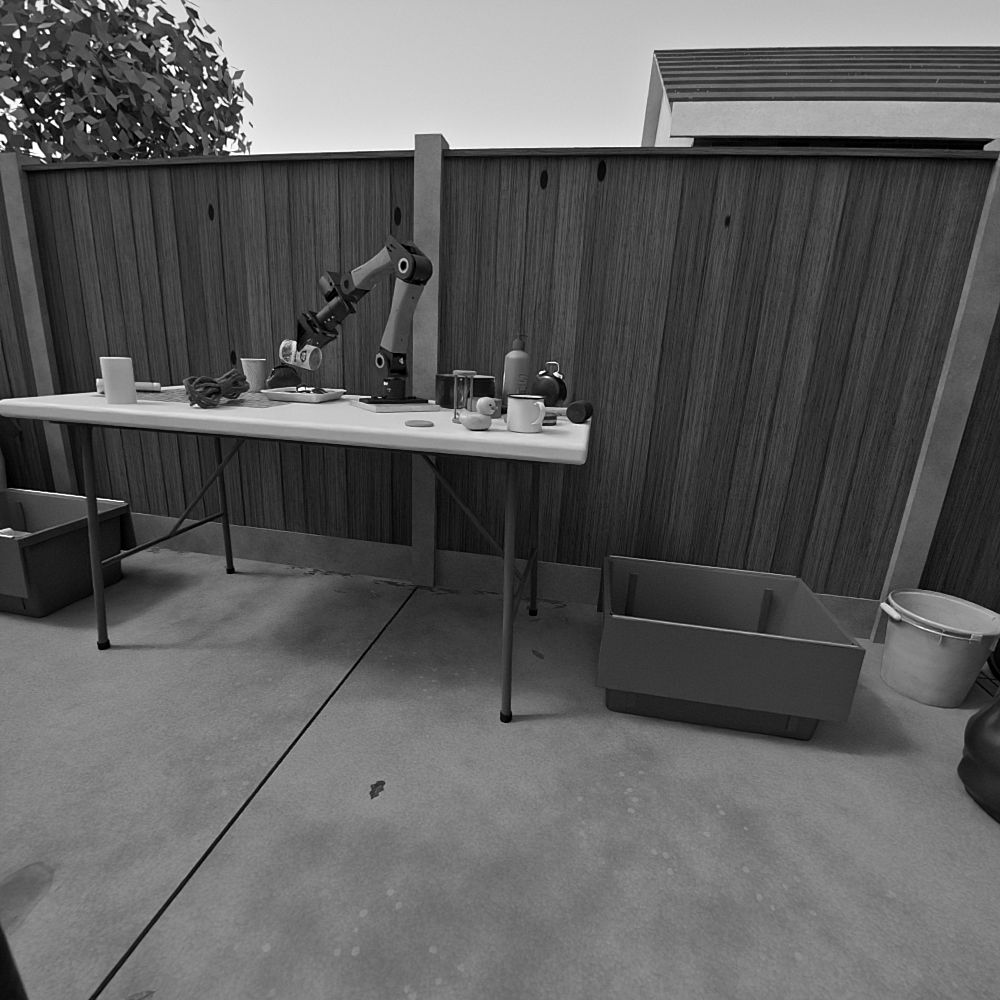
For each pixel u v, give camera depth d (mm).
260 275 1886
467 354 1826
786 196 1523
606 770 1184
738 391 1691
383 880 908
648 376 1731
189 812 1017
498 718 1337
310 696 1382
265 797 1063
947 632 1381
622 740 1280
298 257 1844
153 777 1093
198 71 5914
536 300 1734
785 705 1235
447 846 980
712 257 1604
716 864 967
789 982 777
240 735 1229
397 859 949
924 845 1018
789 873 953
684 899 900
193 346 2014
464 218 1708
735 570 1583
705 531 1834
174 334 2014
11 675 1385
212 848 958
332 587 2011
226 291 1929
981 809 1108
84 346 2104
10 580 1583
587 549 1935
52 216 1979
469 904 876
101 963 752
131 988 725
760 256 1576
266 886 885
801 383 1650
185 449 2144
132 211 1913
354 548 2109
